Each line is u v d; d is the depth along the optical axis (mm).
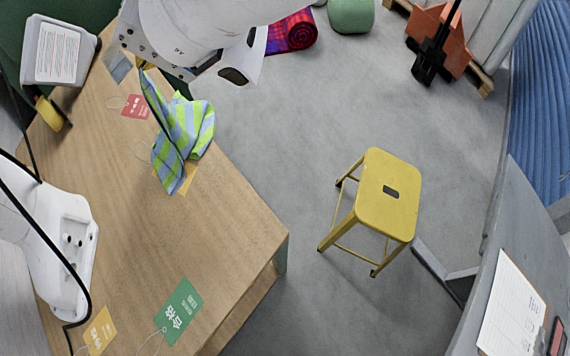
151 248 362
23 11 360
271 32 1653
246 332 1024
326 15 1743
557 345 266
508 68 1636
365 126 1384
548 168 706
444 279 1023
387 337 987
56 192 305
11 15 324
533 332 313
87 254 344
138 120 451
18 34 377
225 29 133
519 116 1202
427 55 1291
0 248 261
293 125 1394
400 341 974
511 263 388
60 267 279
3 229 176
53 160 428
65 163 423
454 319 977
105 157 424
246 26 130
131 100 470
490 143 1336
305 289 1089
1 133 396
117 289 335
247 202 387
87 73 521
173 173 401
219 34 137
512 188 457
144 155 422
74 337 296
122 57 516
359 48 1612
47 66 361
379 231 730
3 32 320
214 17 121
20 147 452
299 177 1284
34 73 325
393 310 1030
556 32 830
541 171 759
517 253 397
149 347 305
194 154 416
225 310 330
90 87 500
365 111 1421
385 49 1615
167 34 138
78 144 439
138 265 351
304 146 1346
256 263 354
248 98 1469
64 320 296
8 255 281
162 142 411
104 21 657
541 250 387
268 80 1514
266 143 1357
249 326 1034
